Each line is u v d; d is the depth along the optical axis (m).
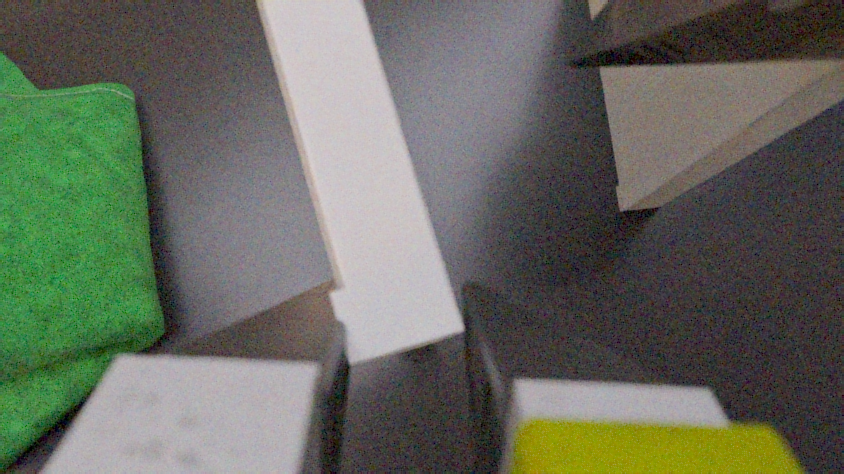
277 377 0.071
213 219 0.318
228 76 0.331
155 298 0.291
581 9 0.334
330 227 0.113
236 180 0.321
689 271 0.311
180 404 0.067
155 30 0.335
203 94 0.329
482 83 0.328
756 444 0.053
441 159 0.322
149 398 0.067
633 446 0.052
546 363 0.096
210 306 0.311
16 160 0.277
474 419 0.107
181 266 0.314
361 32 0.119
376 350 0.109
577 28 0.332
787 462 0.051
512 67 0.329
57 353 0.268
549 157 0.321
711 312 0.307
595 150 0.321
